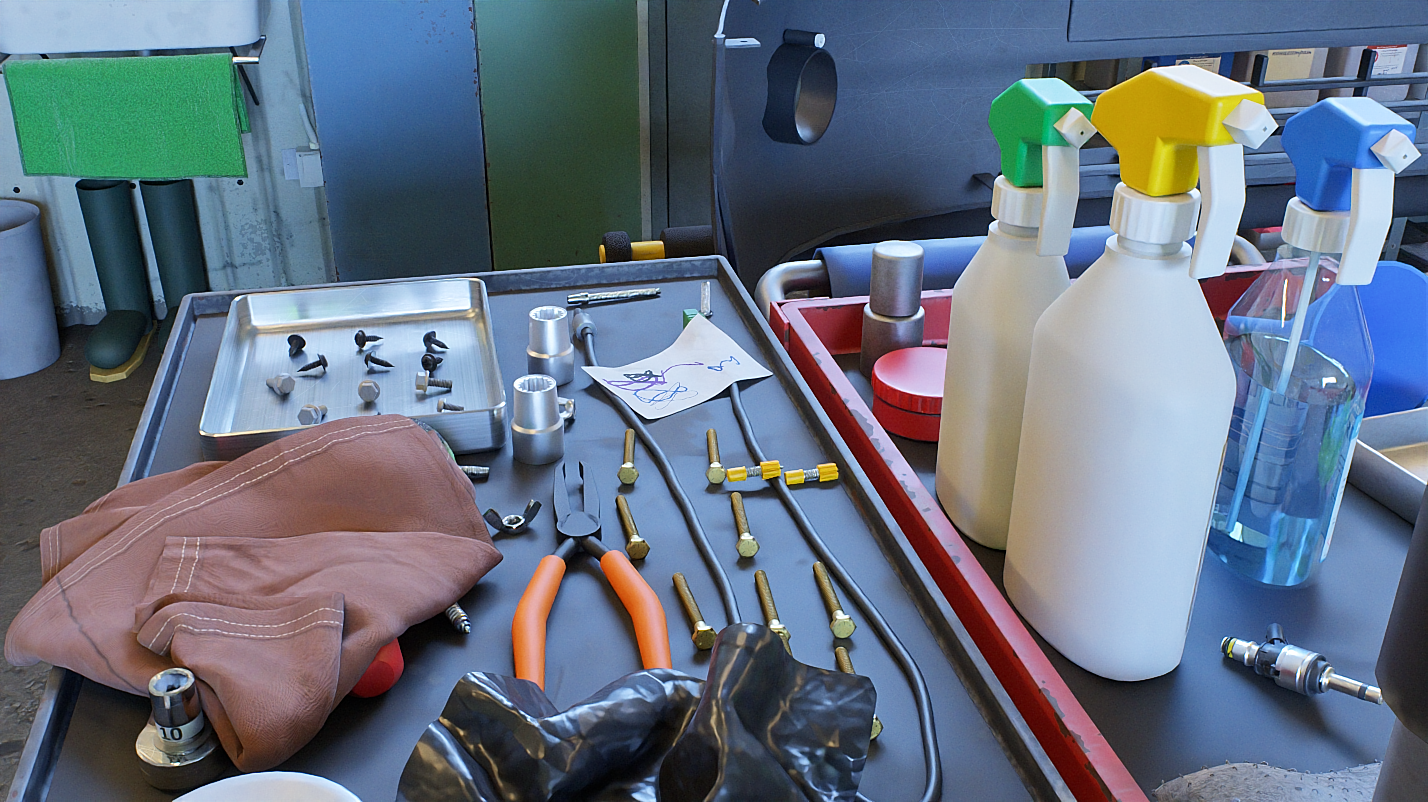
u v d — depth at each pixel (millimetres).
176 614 553
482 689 514
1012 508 672
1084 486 600
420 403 821
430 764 478
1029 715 580
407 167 2561
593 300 973
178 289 2905
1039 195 662
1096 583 610
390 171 2558
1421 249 3477
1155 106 543
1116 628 612
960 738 556
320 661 542
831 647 611
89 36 2417
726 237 1178
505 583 656
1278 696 618
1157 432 564
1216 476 585
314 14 2402
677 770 491
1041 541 639
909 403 825
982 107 1606
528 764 497
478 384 846
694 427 803
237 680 524
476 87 2521
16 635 608
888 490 740
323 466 658
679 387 850
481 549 642
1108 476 586
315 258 3088
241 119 2500
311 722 531
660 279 1019
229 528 639
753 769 467
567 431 798
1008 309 673
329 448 664
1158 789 544
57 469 2456
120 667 552
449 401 824
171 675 527
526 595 622
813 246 1513
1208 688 623
